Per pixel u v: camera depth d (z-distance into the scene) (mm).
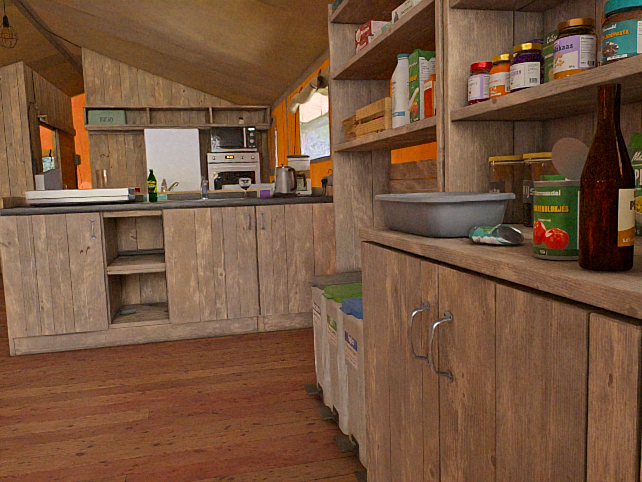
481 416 869
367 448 1492
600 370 604
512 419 781
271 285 3755
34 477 1958
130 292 4144
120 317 3740
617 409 583
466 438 923
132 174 6632
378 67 2352
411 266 1114
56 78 8121
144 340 3616
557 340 673
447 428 993
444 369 991
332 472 1924
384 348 1308
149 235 4138
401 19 1730
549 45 1324
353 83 2619
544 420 707
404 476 1225
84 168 9766
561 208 747
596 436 616
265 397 2627
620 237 643
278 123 6307
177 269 3593
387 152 2693
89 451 2140
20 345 3436
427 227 1111
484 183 1489
